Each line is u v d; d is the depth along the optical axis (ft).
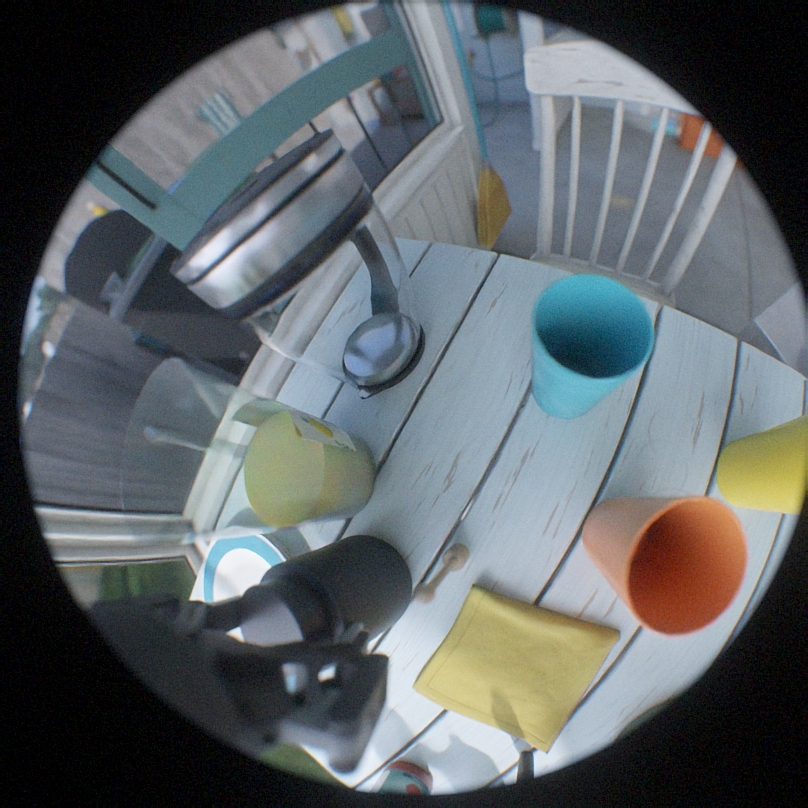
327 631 0.432
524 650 0.577
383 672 0.274
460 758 0.488
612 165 1.050
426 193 2.387
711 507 0.308
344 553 0.634
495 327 0.924
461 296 1.011
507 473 0.773
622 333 0.521
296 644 0.294
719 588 0.261
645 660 0.448
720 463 0.525
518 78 4.684
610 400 0.723
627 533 0.360
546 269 0.921
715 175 0.731
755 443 0.404
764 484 0.346
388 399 0.985
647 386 0.689
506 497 0.753
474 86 5.443
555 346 0.741
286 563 0.524
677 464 0.596
